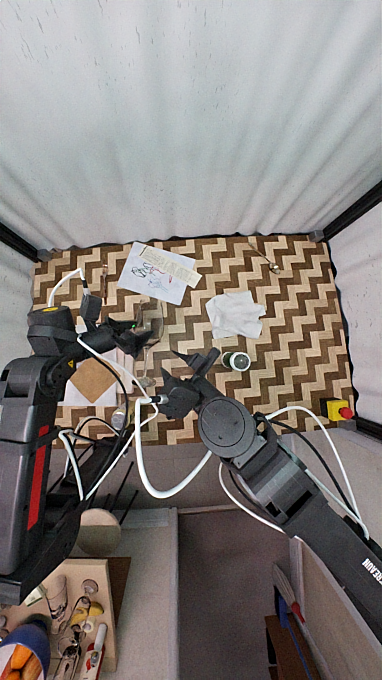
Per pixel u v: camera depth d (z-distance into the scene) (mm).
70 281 635
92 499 1023
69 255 646
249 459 172
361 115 272
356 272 536
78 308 624
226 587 1217
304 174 403
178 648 591
